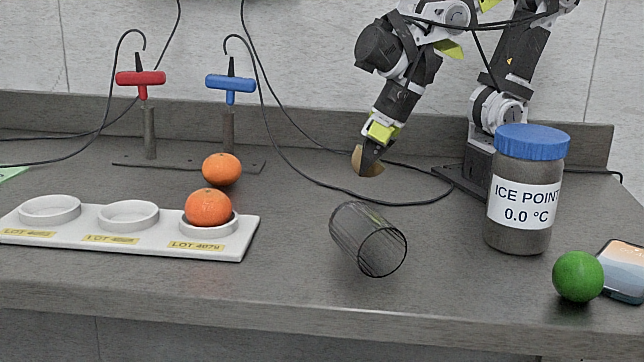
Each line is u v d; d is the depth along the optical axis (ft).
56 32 4.045
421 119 3.769
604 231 2.890
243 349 4.791
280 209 3.003
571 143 3.727
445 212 3.036
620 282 2.384
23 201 2.990
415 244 2.698
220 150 3.816
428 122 3.771
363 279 2.400
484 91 3.189
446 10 2.767
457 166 3.590
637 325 2.165
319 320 2.232
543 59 3.792
